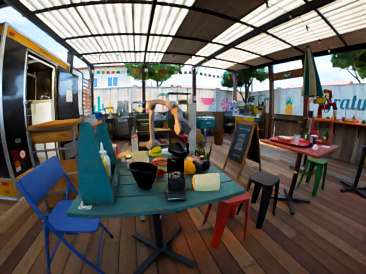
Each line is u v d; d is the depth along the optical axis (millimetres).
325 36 1743
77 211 374
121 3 1598
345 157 1939
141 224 1175
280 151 3240
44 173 586
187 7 1831
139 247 902
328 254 524
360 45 1343
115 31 2617
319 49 2326
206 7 1889
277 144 1218
